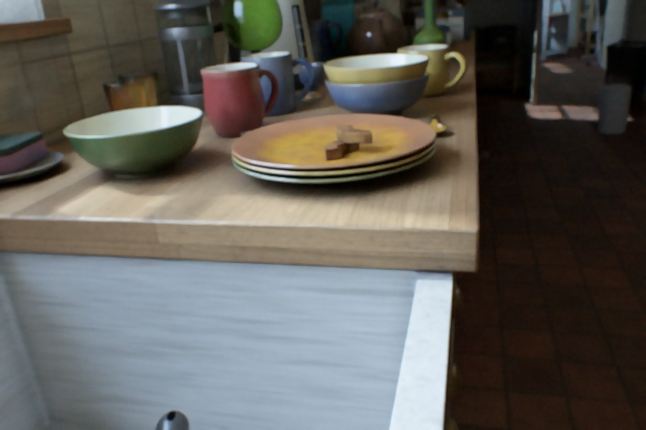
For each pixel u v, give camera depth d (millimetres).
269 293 513
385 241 458
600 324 1854
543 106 4993
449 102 901
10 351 603
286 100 900
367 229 458
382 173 522
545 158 3575
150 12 1078
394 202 502
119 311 565
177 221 501
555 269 2222
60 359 612
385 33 1296
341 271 486
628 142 3767
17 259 573
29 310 596
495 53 5502
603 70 6547
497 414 1506
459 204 485
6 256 575
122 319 568
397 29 1309
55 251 547
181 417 507
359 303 494
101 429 636
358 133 574
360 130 583
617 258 2269
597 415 1476
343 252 471
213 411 585
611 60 4666
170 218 506
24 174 636
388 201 505
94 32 919
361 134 573
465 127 739
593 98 5150
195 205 534
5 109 747
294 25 1097
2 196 607
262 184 578
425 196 510
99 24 931
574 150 3689
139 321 564
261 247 488
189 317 546
